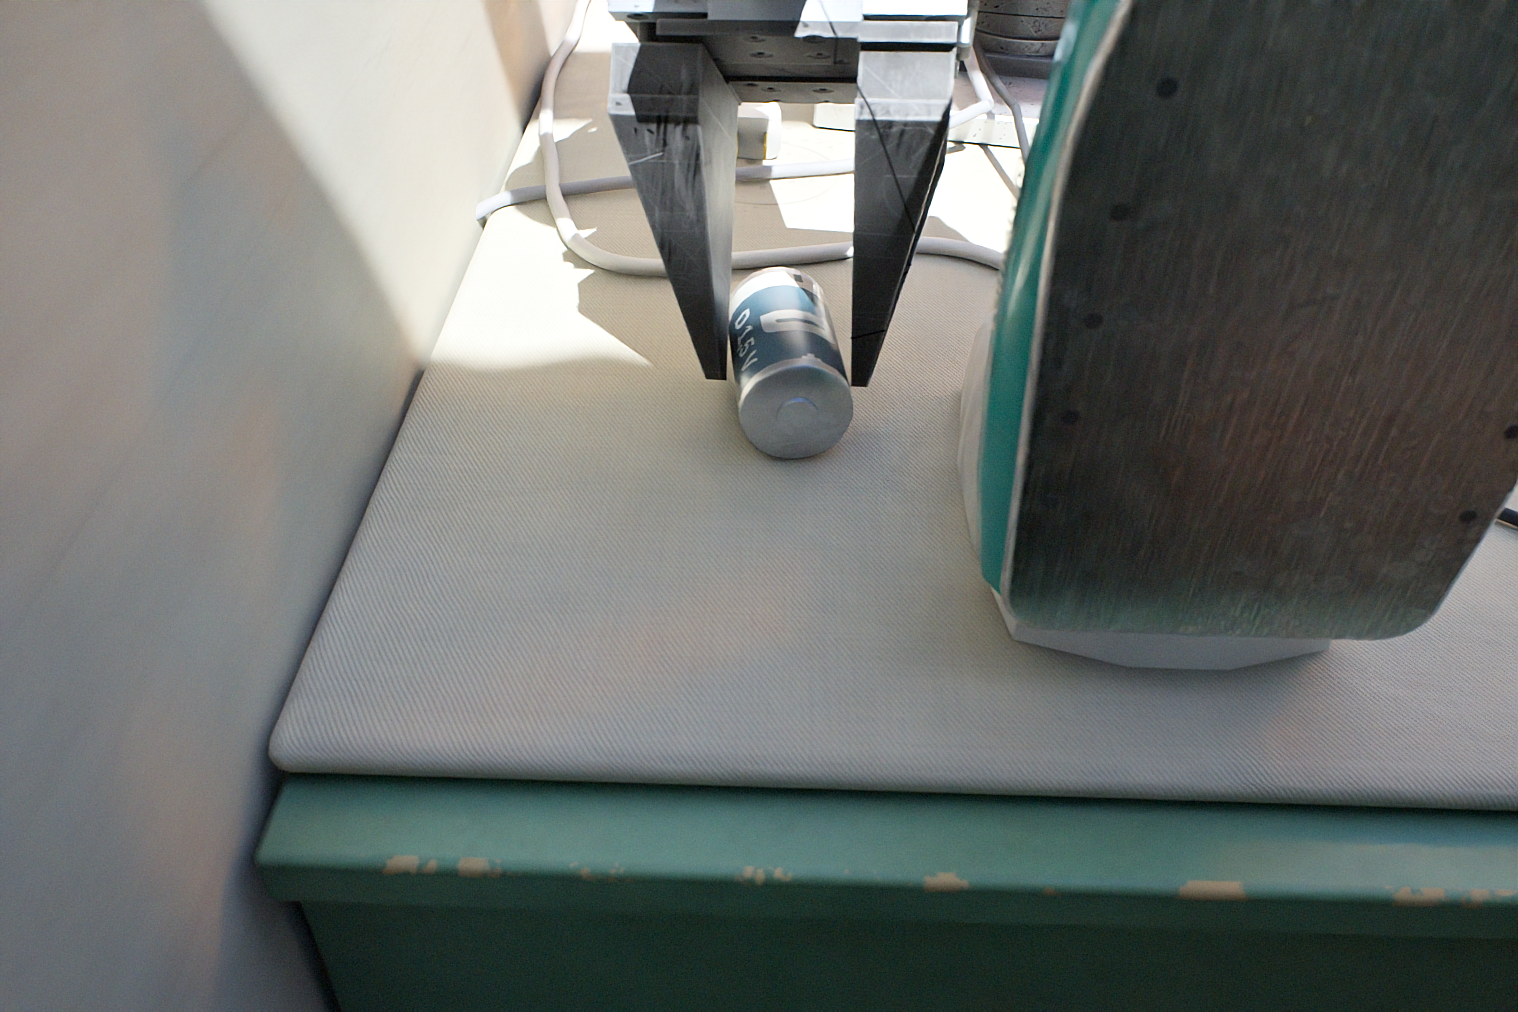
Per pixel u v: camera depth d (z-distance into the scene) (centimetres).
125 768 22.5
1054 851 27.5
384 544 33.3
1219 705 29.6
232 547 26.8
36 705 19.6
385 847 27.1
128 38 21.8
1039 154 24.3
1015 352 26.2
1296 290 22.4
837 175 52.4
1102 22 21.8
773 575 32.7
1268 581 27.1
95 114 20.8
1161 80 19.9
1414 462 24.9
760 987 32.1
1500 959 30.6
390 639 30.5
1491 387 23.7
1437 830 28.2
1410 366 23.4
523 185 51.0
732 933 30.5
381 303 36.8
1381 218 21.4
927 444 37.4
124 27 21.6
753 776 28.0
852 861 27.2
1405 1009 32.3
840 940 30.6
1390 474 25.1
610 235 47.6
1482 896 27.0
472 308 43.2
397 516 34.2
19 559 19.0
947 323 43.1
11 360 18.7
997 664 30.4
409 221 39.4
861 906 27.4
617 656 30.3
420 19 39.9
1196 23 19.3
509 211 49.1
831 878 27.0
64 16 19.8
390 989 32.6
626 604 31.7
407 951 31.3
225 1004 27.2
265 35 27.7
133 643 22.6
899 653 30.6
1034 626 28.2
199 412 25.0
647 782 28.3
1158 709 29.4
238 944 27.8
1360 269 22.1
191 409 24.6
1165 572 27.0
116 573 21.9
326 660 30.0
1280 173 20.9
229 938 27.3
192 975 25.5
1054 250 22.0
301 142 30.0
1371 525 26.0
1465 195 21.1
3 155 18.3
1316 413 24.2
